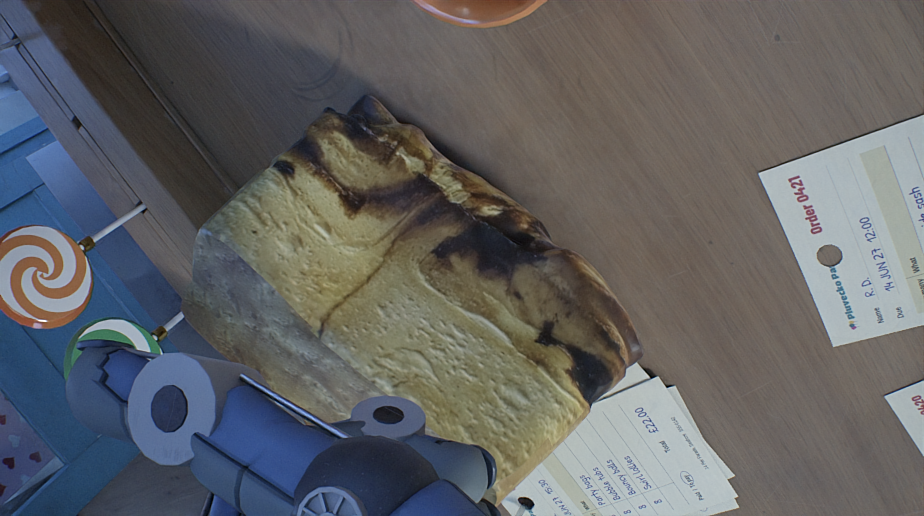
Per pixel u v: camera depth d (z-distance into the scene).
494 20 0.254
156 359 0.183
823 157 0.316
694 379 0.415
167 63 0.467
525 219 0.368
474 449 0.230
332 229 0.329
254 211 0.314
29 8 0.428
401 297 0.328
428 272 0.340
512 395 0.315
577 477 0.472
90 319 1.924
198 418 0.175
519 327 0.339
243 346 0.341
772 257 0.354
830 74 0.296
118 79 0.459
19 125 2.041
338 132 0.352
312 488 0.160
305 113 0.438
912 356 0.345
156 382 0.181
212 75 0.455
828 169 0.318
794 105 0.311
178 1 0.434
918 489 0.383
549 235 0.384
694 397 0.422
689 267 0.379
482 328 0.332
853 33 0.283
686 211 0.363
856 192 0.317
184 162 0.474
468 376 0.314
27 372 1.740
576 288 0.351
